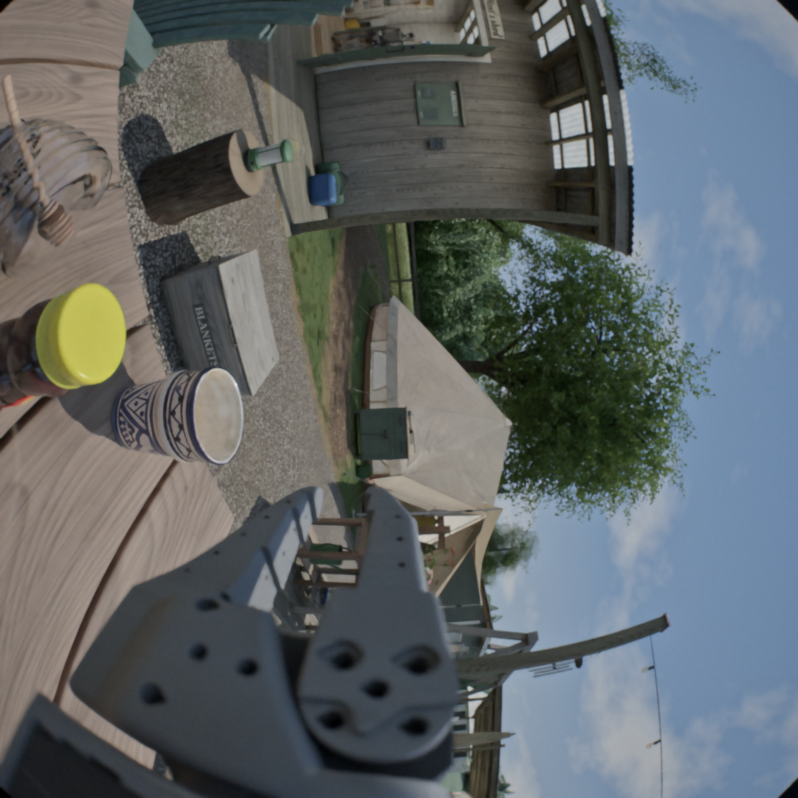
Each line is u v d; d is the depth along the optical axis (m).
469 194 3.694
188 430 0.232
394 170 3.588
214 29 0.315
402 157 3.495
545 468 10.124
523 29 2.298
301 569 2.574
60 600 0.145
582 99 2.259
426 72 2.853
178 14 0.286
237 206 1.777
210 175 0.966
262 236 2.168
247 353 1.399
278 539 0.086
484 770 5.221
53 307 0.086
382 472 5.804
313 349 3.362
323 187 3.093
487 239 44.108
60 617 0.138
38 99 0.073
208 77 1.127
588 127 2.421
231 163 0.954
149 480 0.298
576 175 3.037
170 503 0.327
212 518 0.407
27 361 0.085
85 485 0.209
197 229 1.409
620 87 1.669
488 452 7.354
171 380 0.248
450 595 9.668
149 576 0.266
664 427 9.609
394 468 5.688
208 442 0.296
